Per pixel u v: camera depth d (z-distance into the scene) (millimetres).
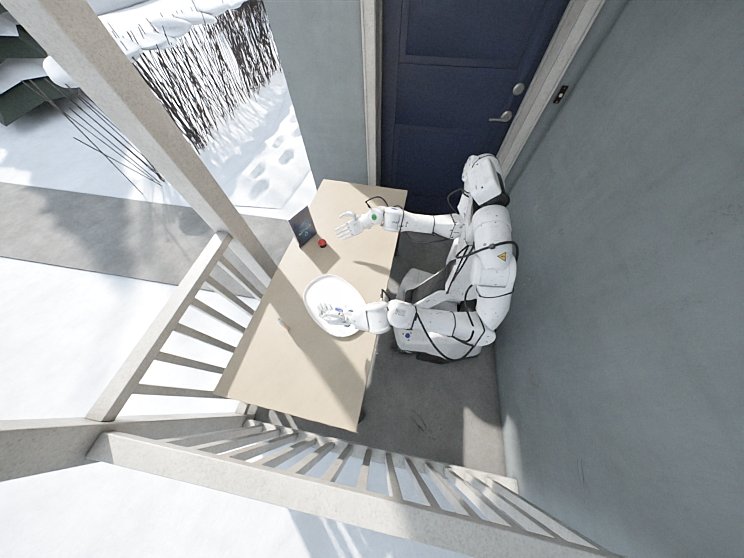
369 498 583
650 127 796
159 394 852
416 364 1630
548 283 1195
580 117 1147
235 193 2801
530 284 1352
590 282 940
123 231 2532
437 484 967
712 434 546
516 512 776
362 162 1826
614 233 867
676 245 669
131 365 754
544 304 1202
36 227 2572
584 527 820
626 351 762
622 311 794
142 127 657
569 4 1090
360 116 1539
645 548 642
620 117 920
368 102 1449
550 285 1177
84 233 2521
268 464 745
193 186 829
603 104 1015
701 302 598
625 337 771
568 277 1063
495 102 1472
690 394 593
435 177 1999
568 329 1018
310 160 1895
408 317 729
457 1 1154
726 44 631
